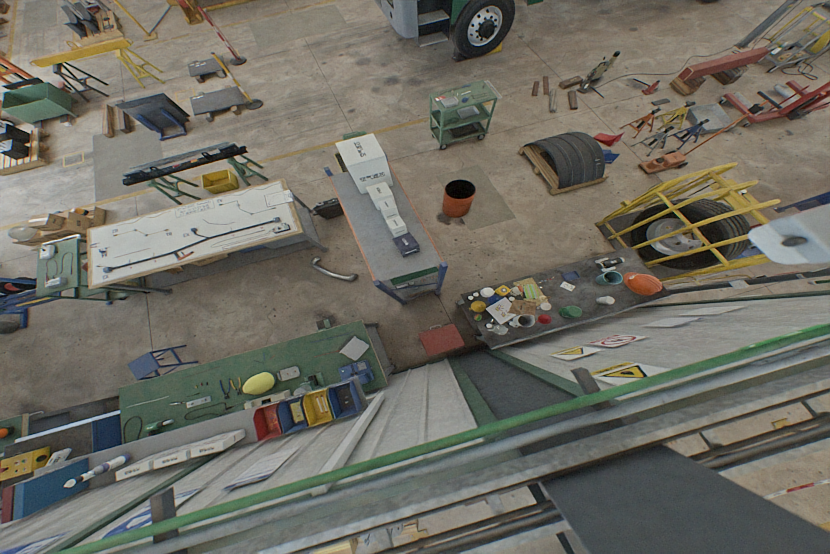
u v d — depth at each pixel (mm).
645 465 628
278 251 3596
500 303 2482
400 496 696
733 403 692
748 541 414
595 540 484
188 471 1541
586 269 2599
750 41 4474
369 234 1916
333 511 847
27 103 4989
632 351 1489
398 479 786
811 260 493
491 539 644
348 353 2429
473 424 1093
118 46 4595
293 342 2537
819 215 488
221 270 3553
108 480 1756
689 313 1935
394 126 4452
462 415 1255
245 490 1106
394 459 803
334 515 695
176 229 3037
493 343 2423
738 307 1724
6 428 2401
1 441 2401
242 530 773
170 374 2507
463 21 4188
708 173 2484
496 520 649
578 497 590
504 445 799
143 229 3065
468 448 905
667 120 4095
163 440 1816
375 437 1254
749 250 3013
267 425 1804
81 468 1754
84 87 4956
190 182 4175
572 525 526
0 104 4915
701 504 495
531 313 2490
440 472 864
